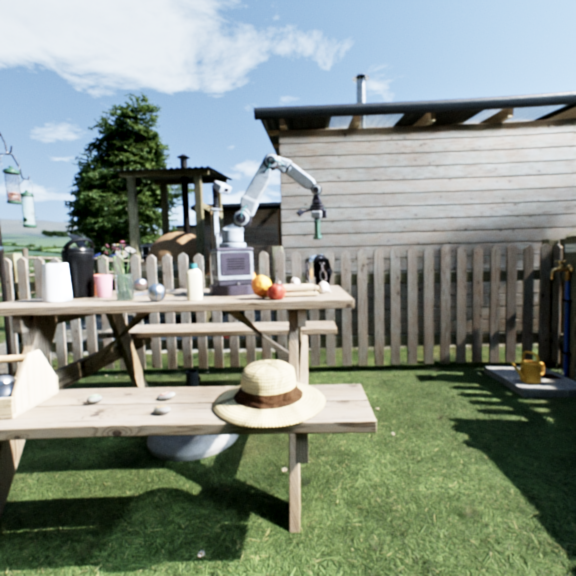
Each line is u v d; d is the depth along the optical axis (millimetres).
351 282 2670
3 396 1032
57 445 1723
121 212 15121
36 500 1329
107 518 1222
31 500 1338
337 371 2725
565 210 3324
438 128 3297
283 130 3327
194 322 5121
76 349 2735
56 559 1073
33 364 1097
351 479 1388
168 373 2770
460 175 3322
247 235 7913
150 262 2675
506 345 2658
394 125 3848
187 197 5293
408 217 3361
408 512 1204
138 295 1726
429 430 1762
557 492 1302
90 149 15522
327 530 1133
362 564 1010
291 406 999
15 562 1076
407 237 3374
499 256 2613
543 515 1191
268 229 7892
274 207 7574
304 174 1627
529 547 1067
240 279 1595
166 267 2674
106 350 1720
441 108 3021
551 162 3297
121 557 1063
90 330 2722
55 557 1080
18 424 984
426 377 2534
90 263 1683
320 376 2620
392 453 1564
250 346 2703
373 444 1643
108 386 2520
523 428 1765
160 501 1293
